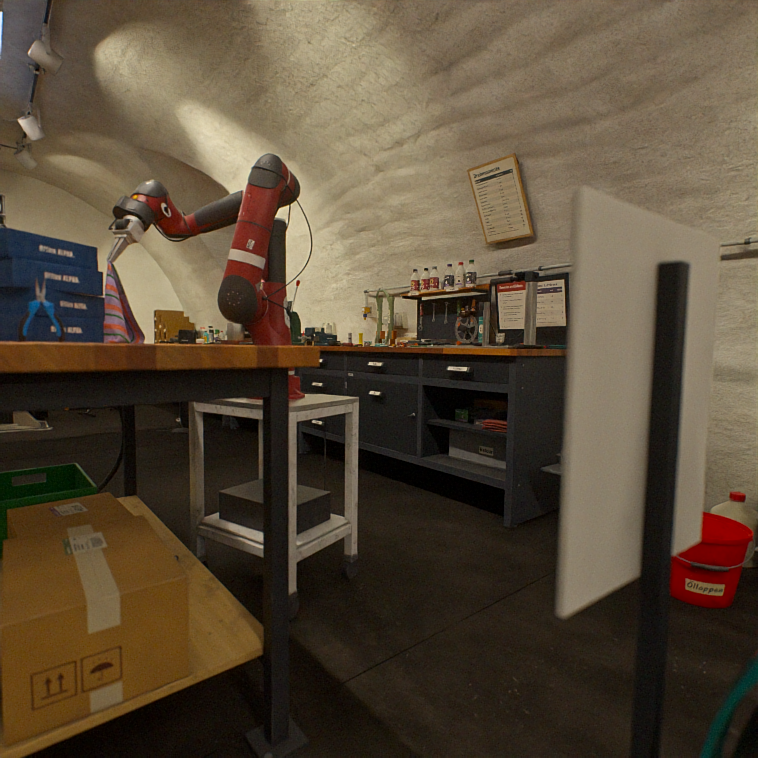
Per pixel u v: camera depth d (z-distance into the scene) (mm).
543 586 1694
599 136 2250
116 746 996
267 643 982
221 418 5443
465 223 3036
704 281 590
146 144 4677
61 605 786
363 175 3407
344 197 3689
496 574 1779
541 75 2252
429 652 1318
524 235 2738
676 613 1532
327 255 4267
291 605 1462
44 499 1450
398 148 3072
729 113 1886
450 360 2471
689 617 1510
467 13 2257
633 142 2172
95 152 5235
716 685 1204
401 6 2383
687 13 1803
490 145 2654
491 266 3026
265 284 1615
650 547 529
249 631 1056
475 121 2615
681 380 514
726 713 447
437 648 1336
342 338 4491
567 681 1211
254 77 3267
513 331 2872
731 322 2144
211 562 1843
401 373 2768
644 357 512
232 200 1572
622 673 1244
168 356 756
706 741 464
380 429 2936
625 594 1647
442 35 2391
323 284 4518
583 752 998
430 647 1340
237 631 1055
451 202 3043
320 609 1525
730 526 1682
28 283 1045
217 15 2918
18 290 1055
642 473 527
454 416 2847
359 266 4001
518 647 1346
